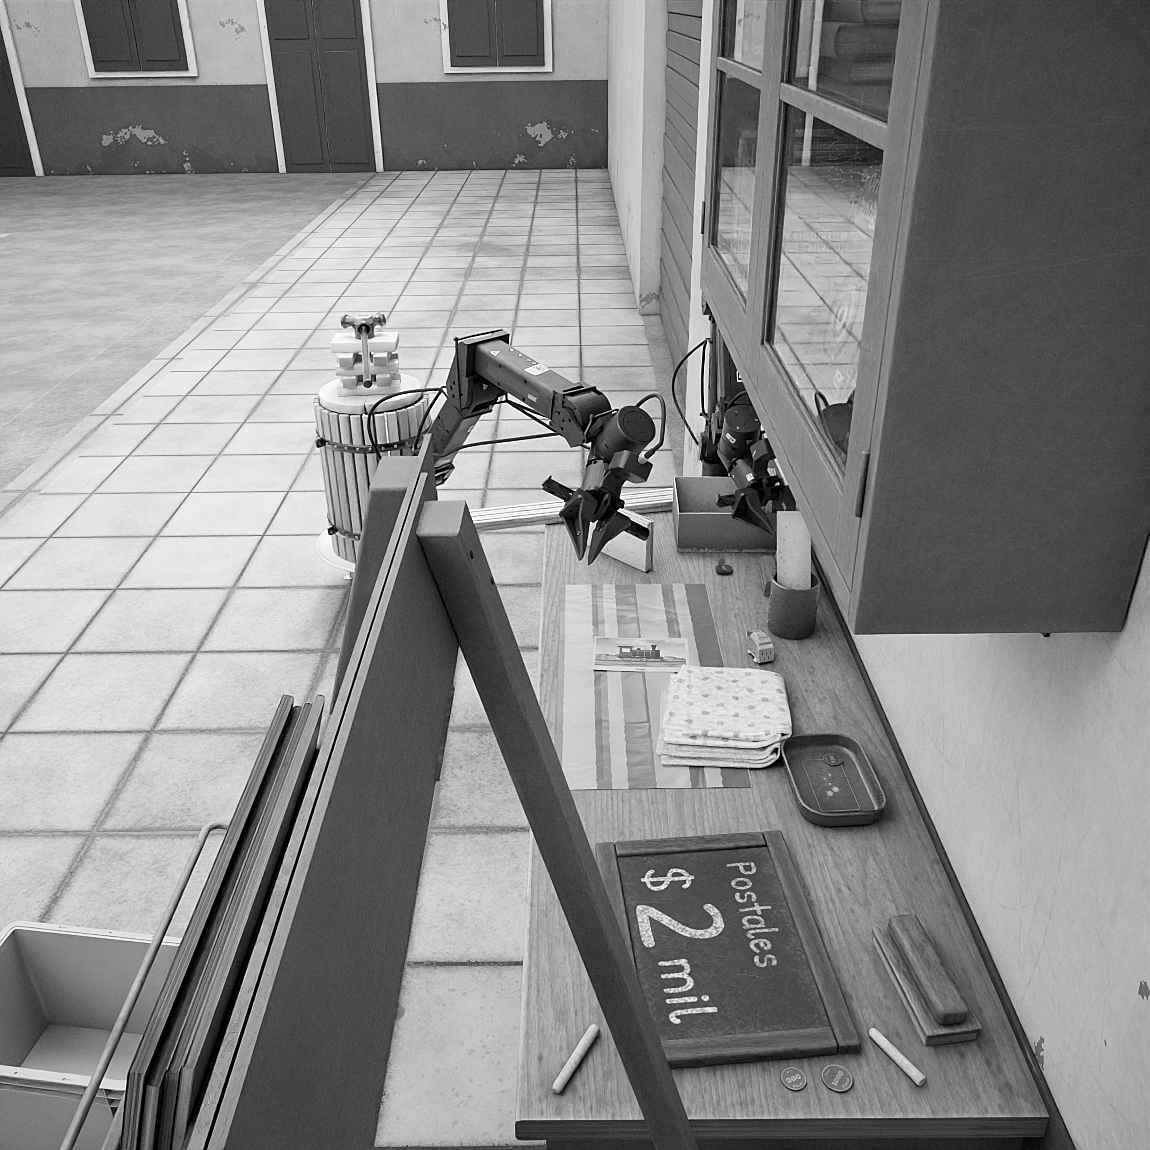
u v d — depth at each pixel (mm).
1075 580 798
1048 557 788
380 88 11843
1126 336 709
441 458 1843
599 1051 1009
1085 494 764
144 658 3222
